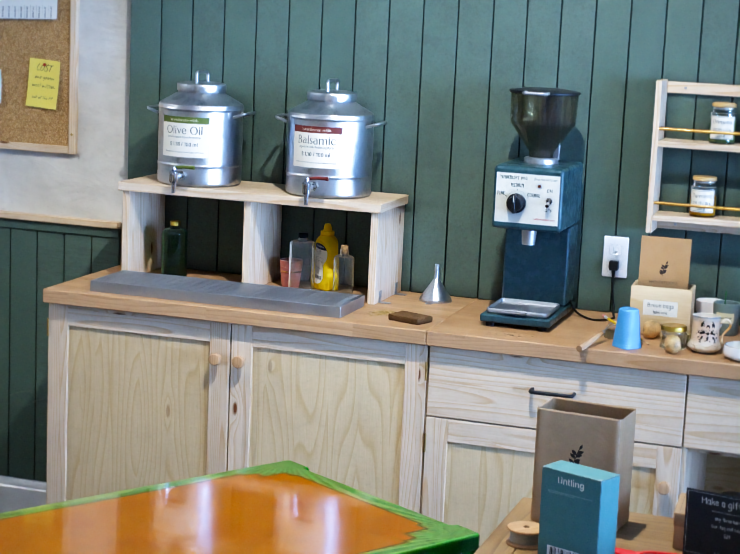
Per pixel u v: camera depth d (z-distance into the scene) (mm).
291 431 4680
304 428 4667
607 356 4331
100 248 5347
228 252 5182
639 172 4752
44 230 5393
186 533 3208
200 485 3512
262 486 3525
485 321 4563
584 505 2846
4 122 5387
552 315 4578
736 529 2864
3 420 5550
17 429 5538
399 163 4969
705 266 4733
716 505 2875
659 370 4294
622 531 3081
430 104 4913
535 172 4525
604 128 4765
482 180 4898
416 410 4547
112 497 3406
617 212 4800
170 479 4820
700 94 4668
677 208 4733
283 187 5008
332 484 3561
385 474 4611
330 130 4755
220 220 5175
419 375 4530
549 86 4796
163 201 5207
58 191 5375
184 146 4894
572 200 4636
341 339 4585
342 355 4591
